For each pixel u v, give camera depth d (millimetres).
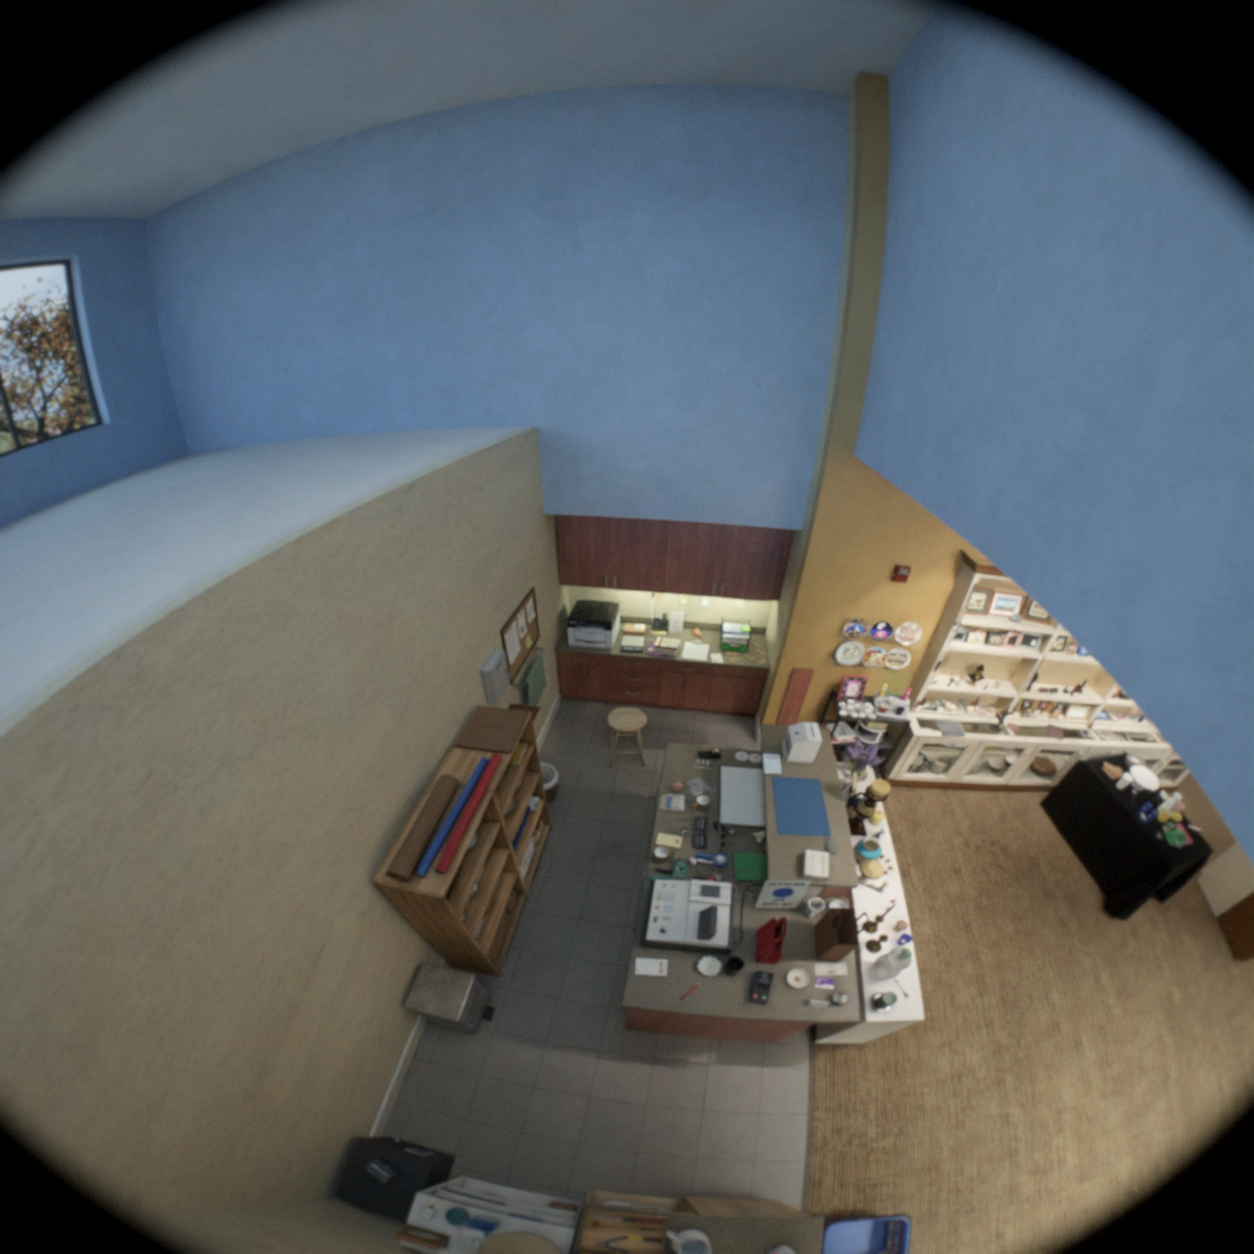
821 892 2302
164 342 3123
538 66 1497
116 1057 648
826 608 3559
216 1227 537
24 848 600
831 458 2878
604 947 2884
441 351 3091
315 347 3131
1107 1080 1584
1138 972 2172
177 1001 896
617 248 2517
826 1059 2164
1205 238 358
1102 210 579
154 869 922
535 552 3739
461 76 1524
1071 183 626
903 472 2063
